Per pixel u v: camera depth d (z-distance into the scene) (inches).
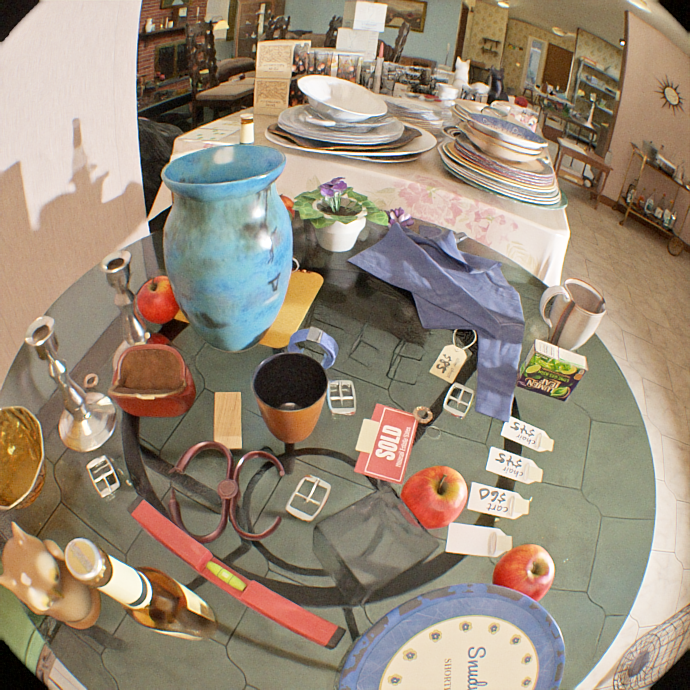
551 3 133.80
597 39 169.76
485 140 34.01
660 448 51.66
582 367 19.52
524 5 175.80
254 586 11.61
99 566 5.46
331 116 35.98
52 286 35.14
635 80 91.28
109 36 25.73
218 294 16.97
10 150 22.07
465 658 8.90
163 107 122.32
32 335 12.84
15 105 19.45
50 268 34.03
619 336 71.72
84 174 33.87
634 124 104.54
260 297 18.06
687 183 95.10
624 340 71.02
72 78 24.91
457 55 239.08
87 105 29.23
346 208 29.37
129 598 6.47
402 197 36.01
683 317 82.67
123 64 30.53
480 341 24.17
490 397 21.13
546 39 276.88
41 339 13.54
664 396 60.51
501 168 33.46
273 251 17.20
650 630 26.78
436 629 9.71
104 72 28.68
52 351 13.30
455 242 30.12
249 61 157.98
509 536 15.53
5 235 26.02
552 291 21.98
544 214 34.52
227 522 14.71
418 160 39.73
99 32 23.94
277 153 17.10
